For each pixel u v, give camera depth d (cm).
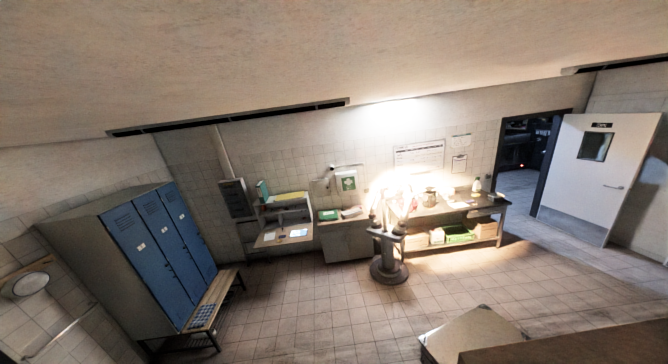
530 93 291.0
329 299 270.9
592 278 249.8
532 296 238.3
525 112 300.8
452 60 51.8
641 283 235.8
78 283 175.4
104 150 215.7
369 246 319.0
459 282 269.4
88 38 17.6
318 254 362.2
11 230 144.2
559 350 41.3
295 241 276.3
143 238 188.1
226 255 365.1
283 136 292.8
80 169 191.5
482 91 286.0
